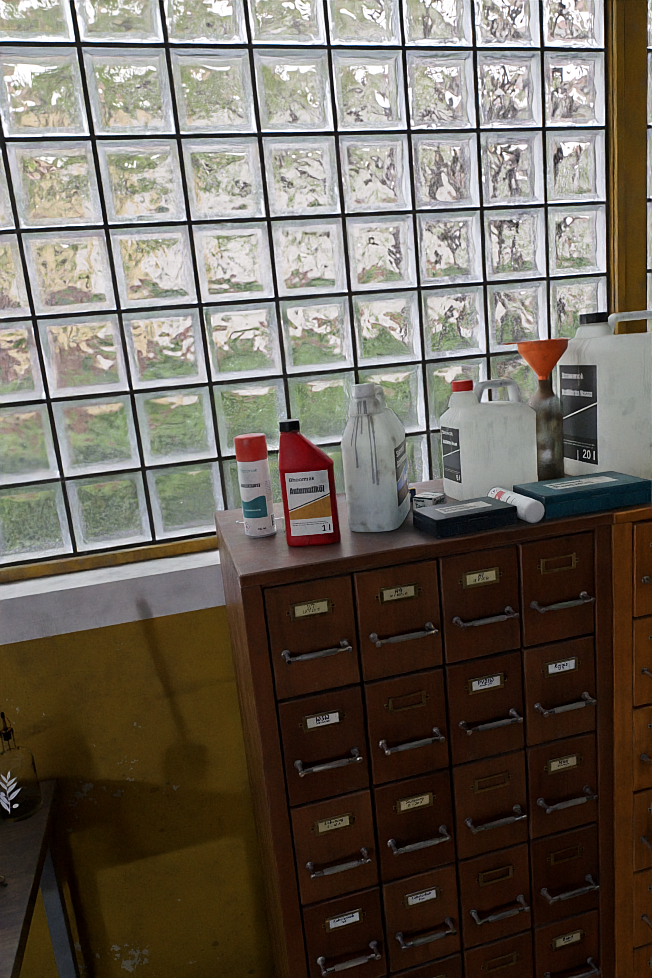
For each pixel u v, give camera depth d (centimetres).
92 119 158.8
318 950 131.8
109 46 157.1
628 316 156.7
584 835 143.7
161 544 179.2
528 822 140.5
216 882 184.4
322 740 123.9
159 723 172.4
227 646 173.3
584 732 140.1
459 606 126.3
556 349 153.8
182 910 183.3
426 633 122.1
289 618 118.2
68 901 174.6
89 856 173.9
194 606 169.3
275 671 119.3
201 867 182.5
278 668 119.3
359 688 123.9
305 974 131.8
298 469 123.8
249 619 116.1
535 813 139.4
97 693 167.0
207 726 175.8
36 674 162.4
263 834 149.4
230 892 186.1
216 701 175.2
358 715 124.9
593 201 194.4
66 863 172.7
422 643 125.7
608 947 150.9
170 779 175.8
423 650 126.0
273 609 117.1
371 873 131.7
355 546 123.8
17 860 139.1
